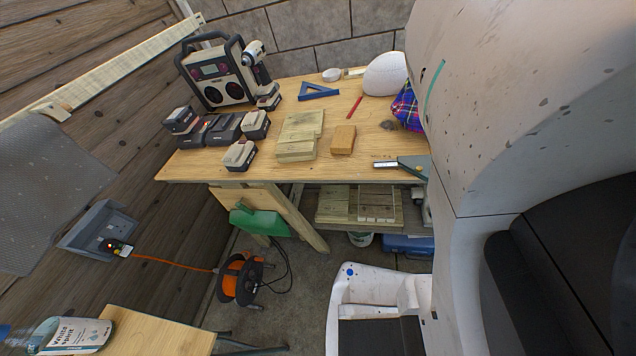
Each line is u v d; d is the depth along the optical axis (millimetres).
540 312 62
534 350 58
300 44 1137
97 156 753
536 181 57
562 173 53
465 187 63
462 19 72
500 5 59
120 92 824
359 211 955
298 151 580
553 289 60
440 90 78
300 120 711
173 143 1056
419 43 106
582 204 55
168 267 1028
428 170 466
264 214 835
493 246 77
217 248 1369
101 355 514
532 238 66
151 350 497
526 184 58
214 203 1343
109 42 789
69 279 682
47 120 438
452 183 73
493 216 74
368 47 1093
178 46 1084
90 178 513
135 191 881
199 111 1220
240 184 700
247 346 831
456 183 69
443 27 86
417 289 260
